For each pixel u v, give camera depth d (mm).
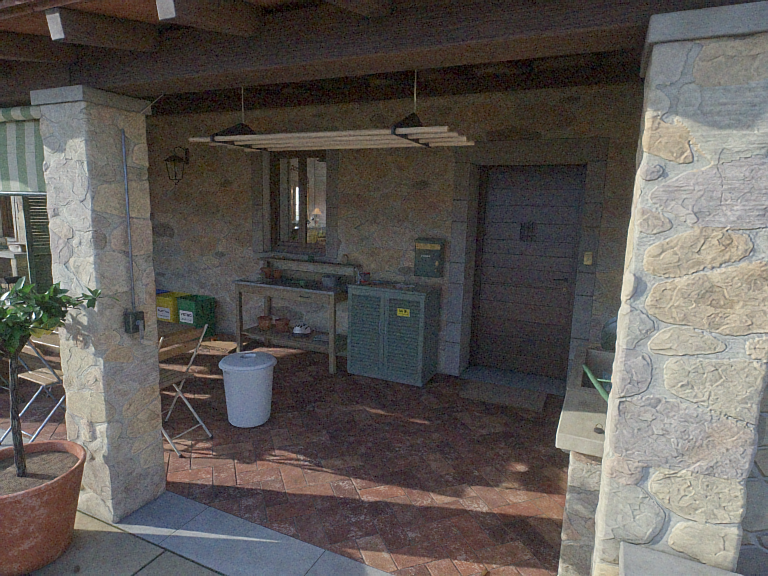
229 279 6180
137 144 2524
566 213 4795
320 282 5430
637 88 4003
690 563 1391
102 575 2252
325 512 2759
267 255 5874
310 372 5053
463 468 3267
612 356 3159
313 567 2338
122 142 2409
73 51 2295
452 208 4817
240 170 5866
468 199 4757
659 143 1308
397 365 4789
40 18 1860
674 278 1340
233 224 6025
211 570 2309
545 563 2407
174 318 6213
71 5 1700
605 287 4328
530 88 4323
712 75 1238
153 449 2803
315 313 5698
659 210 1333
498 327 5250
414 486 3040
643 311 1385
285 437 3632
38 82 2458
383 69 1846
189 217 6326
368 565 2364
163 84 2182
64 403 4123
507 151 4518
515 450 3536
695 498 1395
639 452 1439
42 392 4342
